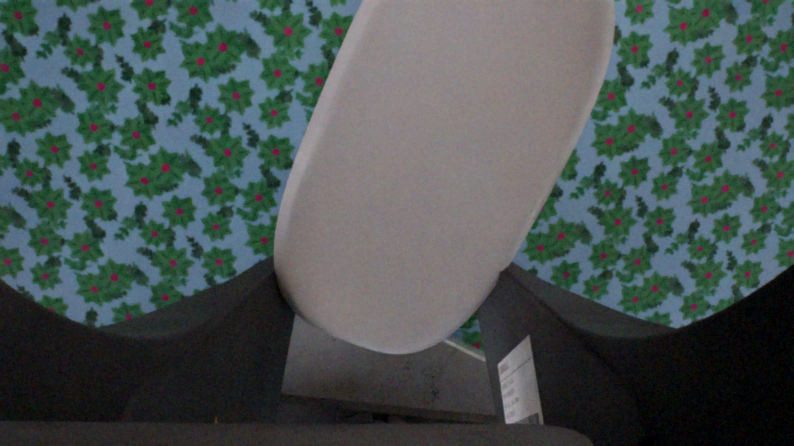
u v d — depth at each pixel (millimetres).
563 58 108
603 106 350
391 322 124
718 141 361
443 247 119
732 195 372
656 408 58
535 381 97
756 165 367
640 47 341
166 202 346
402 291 122
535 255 373
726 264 385
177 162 340
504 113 111
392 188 115
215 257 358
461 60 108
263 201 351
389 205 116
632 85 347
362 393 375
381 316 123
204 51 324
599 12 105
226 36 323
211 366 84
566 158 114
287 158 344
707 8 338
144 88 328
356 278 120
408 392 378
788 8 341
